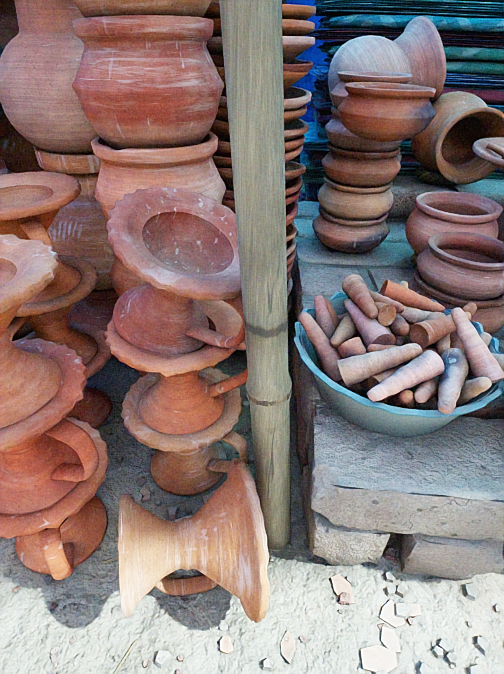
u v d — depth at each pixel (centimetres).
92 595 45.8
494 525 41.4
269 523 47.6
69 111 52.7
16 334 76.4
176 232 43.0
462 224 67.1
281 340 35.8
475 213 75.7
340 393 41.3
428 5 90.9
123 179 46.4
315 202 108.2
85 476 38.9
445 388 38.4
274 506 45.9
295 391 67.4
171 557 38.9
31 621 43.5
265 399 38.0
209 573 39.3
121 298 46.5
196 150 45.9
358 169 71.3
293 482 58.0
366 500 41.2
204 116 44.8
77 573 47.6
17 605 44.7
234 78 26.0
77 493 42.2
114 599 45.5
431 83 85.1
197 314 46.8
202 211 42.9
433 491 40.2
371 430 45.5
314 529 45.7
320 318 51.0
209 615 44.4
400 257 82.3
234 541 37.9
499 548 45.3
